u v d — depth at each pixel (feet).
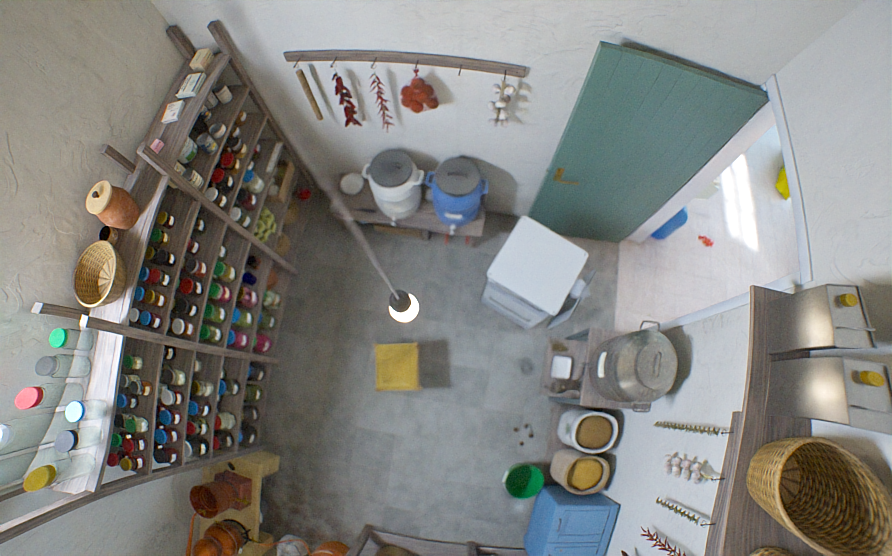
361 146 8.614
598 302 10.283
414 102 6.278
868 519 2.423
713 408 4.896
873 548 2.327
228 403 8.090
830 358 2.385
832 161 3.126
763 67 3.917
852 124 2.998
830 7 3.216
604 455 8.757
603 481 7.689
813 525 2.531
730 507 2.787
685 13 3.587
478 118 7.020
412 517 9.024
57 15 3.519
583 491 7.659
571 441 8.158
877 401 2.224
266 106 7.174
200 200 5.806
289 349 10.082
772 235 10.719
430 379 9.883
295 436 9.537
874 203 2.735
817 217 3.252
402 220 9.614
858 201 2.849
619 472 7.627
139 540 5.573
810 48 3.520
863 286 2.714
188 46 5.201
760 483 2.567
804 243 3.384
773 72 3.940
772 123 4.637
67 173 3.836
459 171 8.082
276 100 0.670
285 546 8.052
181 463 5.659
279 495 9.124
